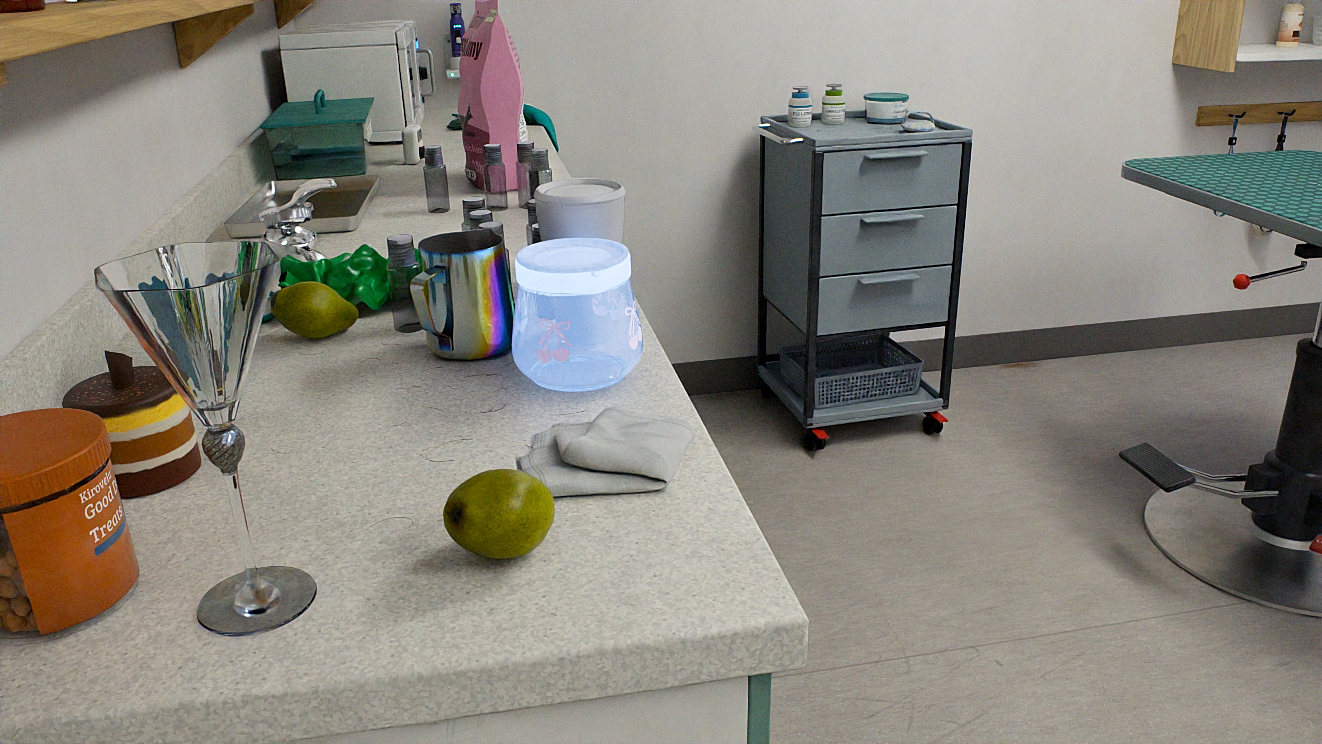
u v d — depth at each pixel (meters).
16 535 0.562
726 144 2.837
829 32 2.773
